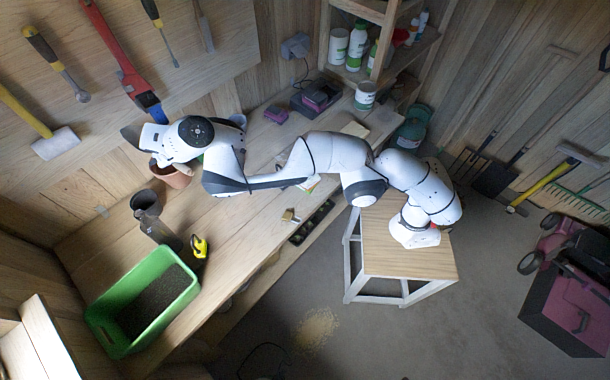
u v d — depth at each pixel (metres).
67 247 1.013
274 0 1.130
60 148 0.761
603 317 1.418
